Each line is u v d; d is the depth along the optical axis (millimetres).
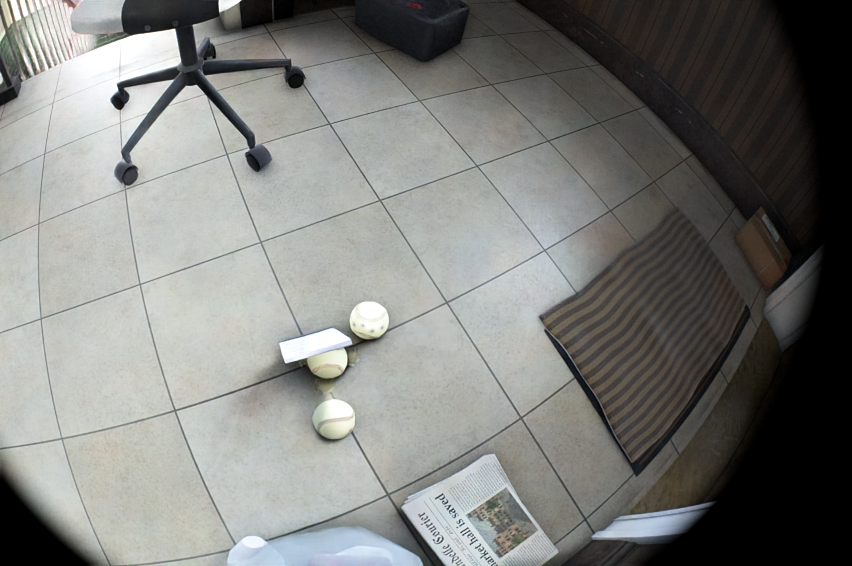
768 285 899
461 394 744
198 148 1092
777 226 970
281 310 830
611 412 696
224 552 496
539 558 486
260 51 1413
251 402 701
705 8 1032
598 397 722
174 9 680
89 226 898
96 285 803
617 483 599
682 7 1133
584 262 959
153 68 1329
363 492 610
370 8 1435
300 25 1550
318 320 824
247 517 553
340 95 1275
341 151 1123
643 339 811
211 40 1456
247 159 1034
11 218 874
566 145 1233
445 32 1390
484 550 509
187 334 770
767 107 919
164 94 1000
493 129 1239
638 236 1026
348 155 1116
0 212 879
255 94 1253
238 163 1068
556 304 870
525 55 1569
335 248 934
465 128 1228
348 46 1466
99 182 988
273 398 712
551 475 629
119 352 718
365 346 797
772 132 925
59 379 645
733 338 805
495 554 502
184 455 611
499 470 625
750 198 1085
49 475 496
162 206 961
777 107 872
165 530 500
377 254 934
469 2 1851
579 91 1453
